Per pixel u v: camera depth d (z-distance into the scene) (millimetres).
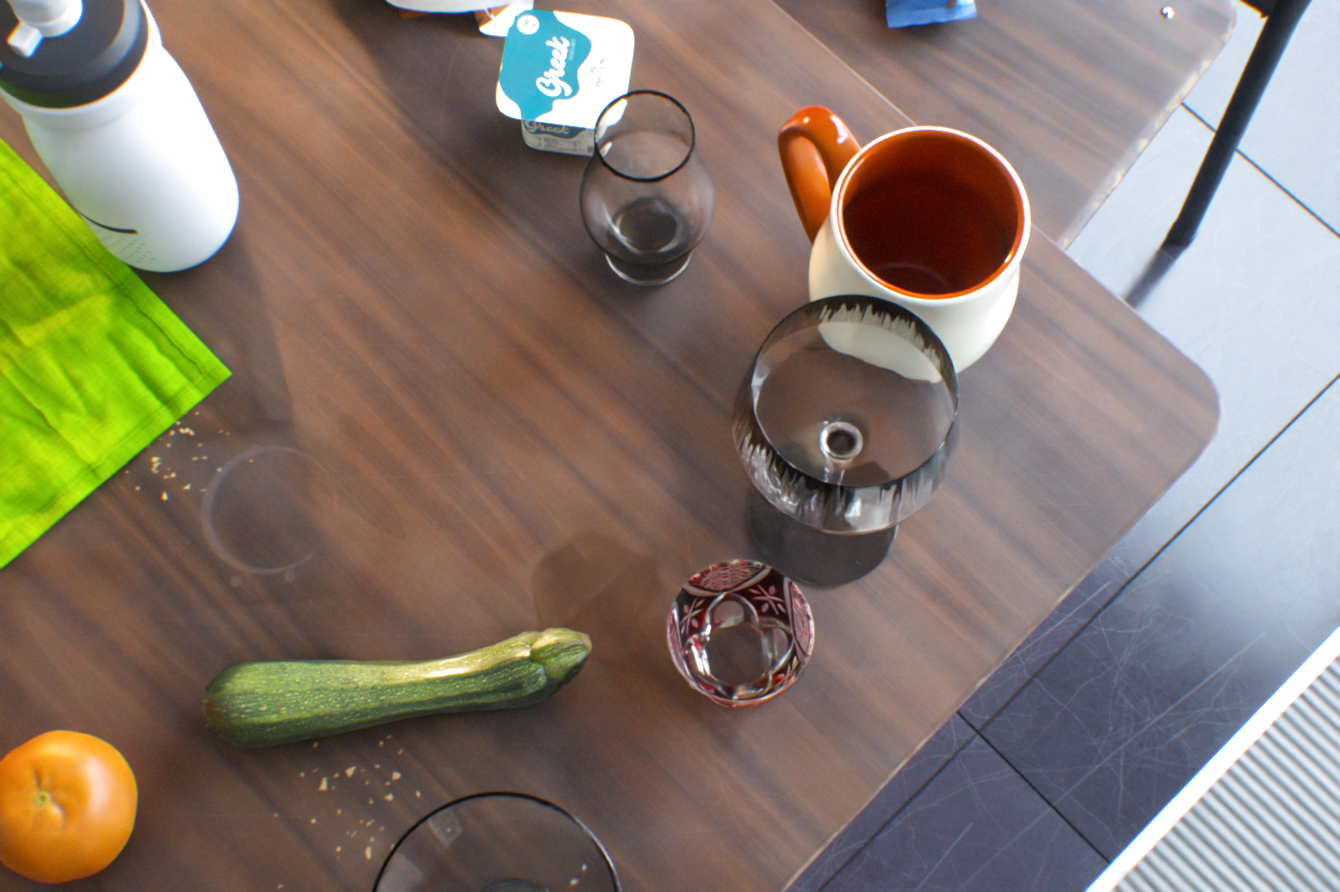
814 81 953
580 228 925
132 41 749
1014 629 858
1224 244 1753
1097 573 1645
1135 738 1596
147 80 770
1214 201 1768
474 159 937
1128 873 1559
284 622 857
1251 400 1700
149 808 828
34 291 911
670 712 844
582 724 842
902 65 1294
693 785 833
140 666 850
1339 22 1833
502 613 859
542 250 921
